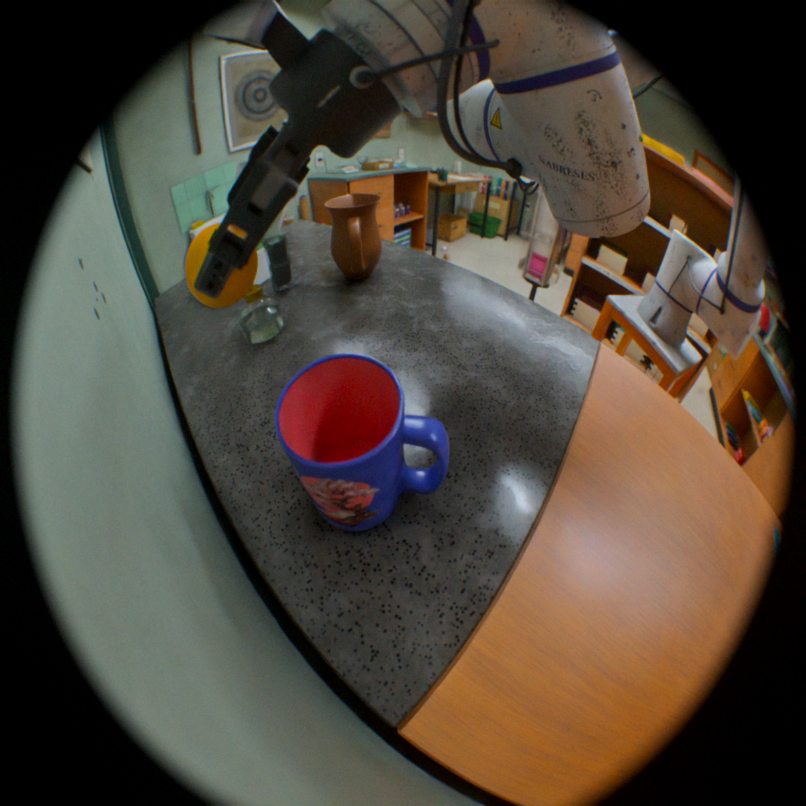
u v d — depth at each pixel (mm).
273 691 100
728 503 202
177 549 121
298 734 81
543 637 167
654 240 895
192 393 321
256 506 234
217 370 348
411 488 229
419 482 231
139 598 60
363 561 211
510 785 90
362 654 166
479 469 263
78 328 89
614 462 263
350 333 391
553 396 323
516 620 179
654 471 251
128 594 55
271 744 60
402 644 172
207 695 56
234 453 268
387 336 386
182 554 123
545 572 200
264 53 815
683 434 284
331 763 74
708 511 204
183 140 873
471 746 119
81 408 75
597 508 232
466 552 216
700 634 118
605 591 181
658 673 115
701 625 124
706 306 377
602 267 1009
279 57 69
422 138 2316
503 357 364
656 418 303
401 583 201
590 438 284
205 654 77
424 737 126
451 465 266
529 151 141
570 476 255
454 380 335
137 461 128
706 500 214
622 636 152
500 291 482
